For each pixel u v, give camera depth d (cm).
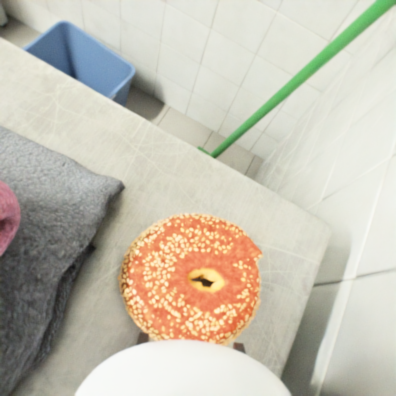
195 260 22.1
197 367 9.9
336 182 51.3
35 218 19.0
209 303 21.3
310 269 27.2
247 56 104.1
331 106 80.1
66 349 21.9
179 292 21.2
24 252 18.0
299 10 85.1
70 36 120.8
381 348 25.1
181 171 27.8
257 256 23.0
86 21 124.2
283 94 68.6
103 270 24.0
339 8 80.4
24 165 21.5
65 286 20.9
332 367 29.2
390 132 43.0
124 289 21.1
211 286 25.1
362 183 42.7
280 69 102.5
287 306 25.8
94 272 23.8
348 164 50.6
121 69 119.4
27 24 142.3
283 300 25.9
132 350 11.2
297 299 26.1
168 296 21.0
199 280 25.1
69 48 125.3
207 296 21.5
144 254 21.5
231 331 21.2
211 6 95.6
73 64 131.8
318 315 35.8
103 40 128.6
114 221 25.3
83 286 23.3
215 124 139.7
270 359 24.2
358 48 85.9
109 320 23.0
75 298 23.0
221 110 130.7
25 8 134.2
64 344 21.9
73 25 116.3
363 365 25.9
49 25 136.1
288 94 68.2
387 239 31.5
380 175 39.4
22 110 26.7
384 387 23.0
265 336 24.7
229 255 22.7
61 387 21.1
